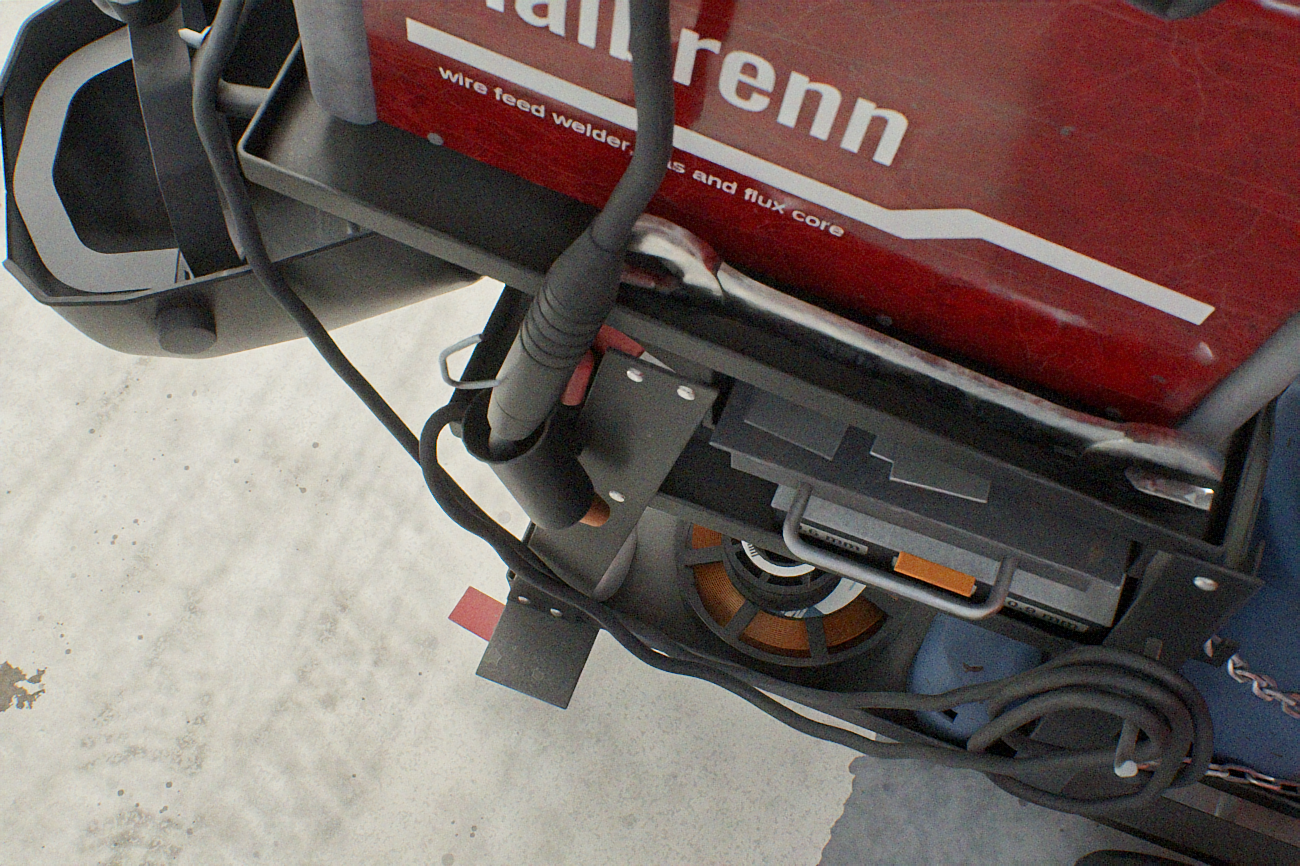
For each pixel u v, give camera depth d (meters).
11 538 1.503
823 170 0.691
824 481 0.843
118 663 1.454
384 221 0.793
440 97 0.760
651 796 1.395
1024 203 0.657
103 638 1.463
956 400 0.770
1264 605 1.041
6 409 1.555
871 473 0.844
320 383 1.557
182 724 1.431
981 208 0.671
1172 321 0.692
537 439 0.946
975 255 0.705
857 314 0.816
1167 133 0.585
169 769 1.415
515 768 1.407
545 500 0.926
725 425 0.856
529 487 0.910
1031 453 0.799
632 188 0.670
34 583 1.486
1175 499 0.774
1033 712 0.925
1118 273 0.675
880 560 0.990
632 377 0.830
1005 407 0.758
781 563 1.250
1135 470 0.776
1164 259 0.654
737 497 1.020
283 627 1.463
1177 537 0.769
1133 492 0.783
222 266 0.959
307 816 1.396
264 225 1.076
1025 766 0.998
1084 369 0.756
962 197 0.670
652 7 0.575
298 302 0.907
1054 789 1.230
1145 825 1.242
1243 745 1.208
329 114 0.827
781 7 0.605
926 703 1.084
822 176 0.696
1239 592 0.788
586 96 0.710
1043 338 0.745
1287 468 0.963
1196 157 0.590
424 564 1.483
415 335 1.574
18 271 0.927
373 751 1.417
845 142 0.666
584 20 0.660
